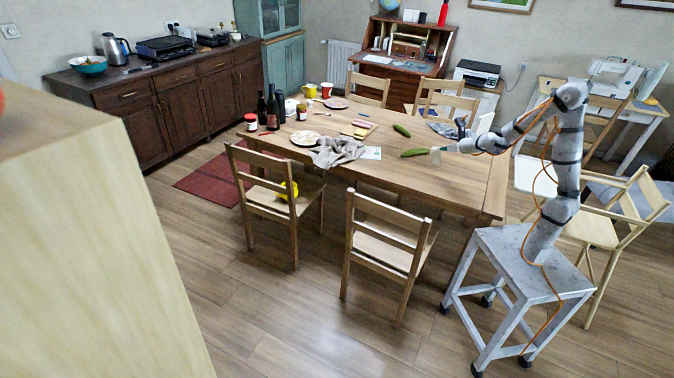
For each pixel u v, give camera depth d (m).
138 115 2.511
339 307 1.935
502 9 3.320
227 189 2.747
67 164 0.527
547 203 1.265
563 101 1.115
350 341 1.775
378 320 1.885
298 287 2.027
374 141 2.054
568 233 1.742
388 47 3.729
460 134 1.536
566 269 1.388
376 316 1.905
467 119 3.627
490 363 1.733
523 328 1.689
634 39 3.038
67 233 0.561
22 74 2.177
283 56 4.032
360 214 2.616
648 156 3.214
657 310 2.078
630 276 2.288
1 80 0.674
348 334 1.806
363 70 3.832
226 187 2.767
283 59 4.051
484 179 1.788
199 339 1.030
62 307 0.595
